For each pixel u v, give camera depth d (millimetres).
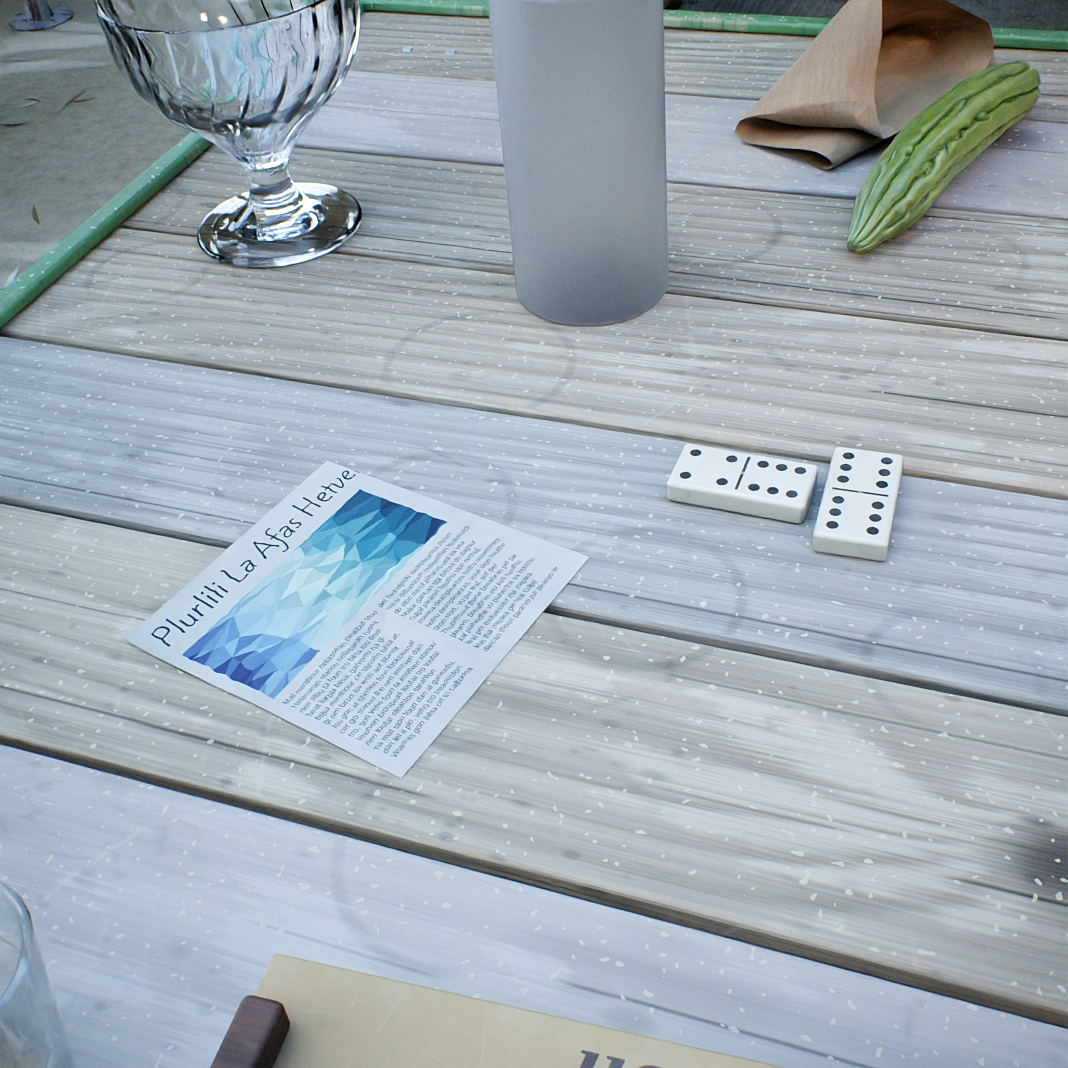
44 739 438
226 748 429
